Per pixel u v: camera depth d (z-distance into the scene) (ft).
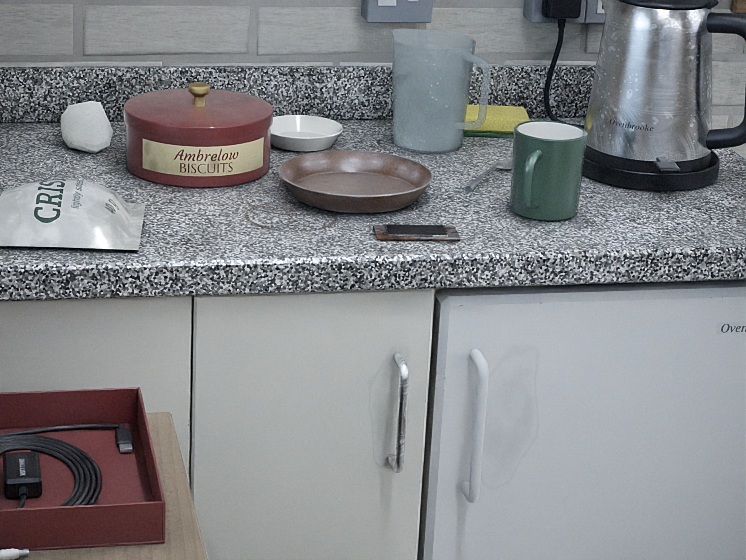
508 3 7.803
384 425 6.406
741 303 6.534
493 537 6.668
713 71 8.110
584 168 7.091
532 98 7.867
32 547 5.174
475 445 6.361
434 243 6.279
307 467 6.401
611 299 6.421
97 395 5.928
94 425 5.923
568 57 7.949
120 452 5.781
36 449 5.744
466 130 7.565
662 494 6.756
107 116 7.499
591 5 7.725
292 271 6.068
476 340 6.362
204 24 7.544
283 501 6.430
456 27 7.787
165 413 6.097
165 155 6.697
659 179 6.947
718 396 6.654
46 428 5.884
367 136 7.501
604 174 7.012
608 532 6.766
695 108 6.957
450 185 6.920
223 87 7.559
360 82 7.676
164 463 5.745
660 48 6.853
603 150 7.042
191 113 6.781
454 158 7.263
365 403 6.359
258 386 6.248
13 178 6.732
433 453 6.509
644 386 6.573
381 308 6.241
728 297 6.514
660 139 6.939
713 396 6.650
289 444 6.354
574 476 6.647
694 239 6.460
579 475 6.650
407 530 6.580
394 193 6.478
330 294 6.181
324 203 6.501
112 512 5.187
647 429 6.641
